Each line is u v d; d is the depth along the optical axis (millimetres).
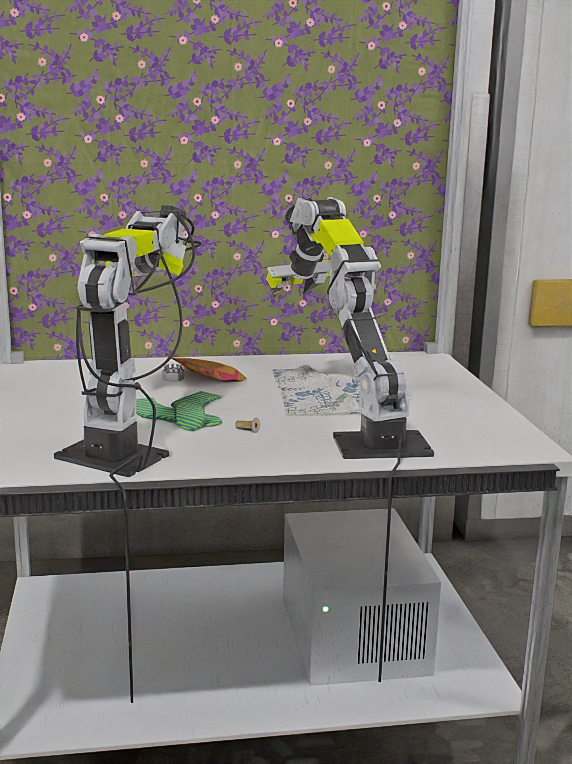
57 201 2281
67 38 2177
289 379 2251
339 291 1855
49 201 2278
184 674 2108
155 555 3124
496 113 2894
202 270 2388
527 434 1934
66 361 2385
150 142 2275
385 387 1780
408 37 2298
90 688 2051
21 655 2166
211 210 2347
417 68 2323
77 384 2201
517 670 2537
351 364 2412
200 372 2209
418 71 2326
